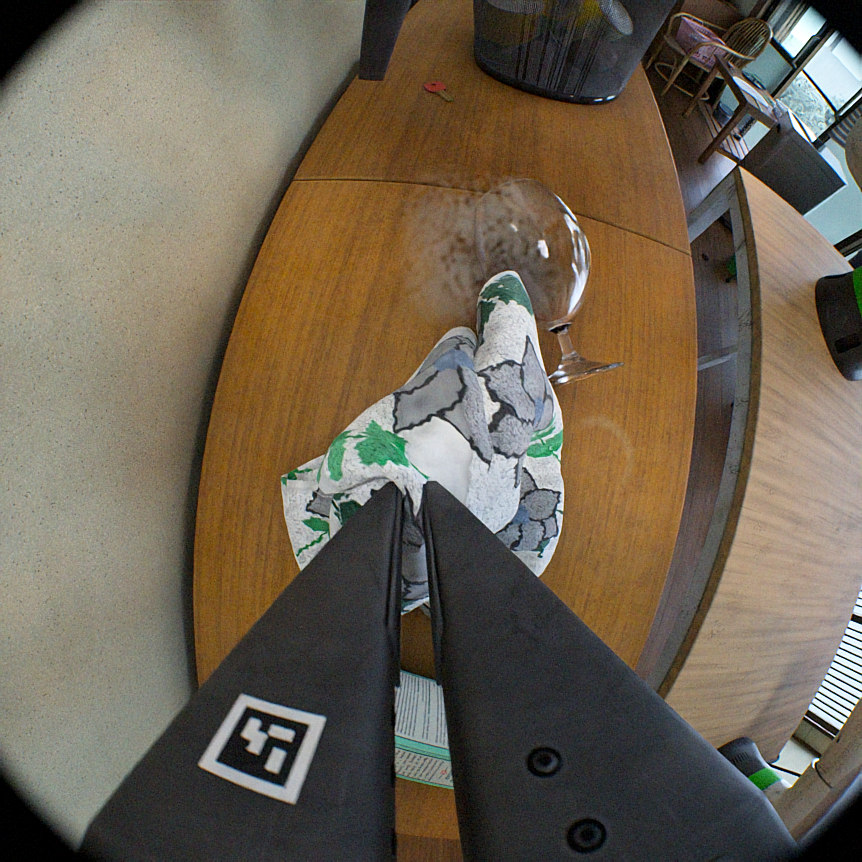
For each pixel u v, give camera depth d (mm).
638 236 274
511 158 281
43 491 112
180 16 69
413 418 139
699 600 247
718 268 1219
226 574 254
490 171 280
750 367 263
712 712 216
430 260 272
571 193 278
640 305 268
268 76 188
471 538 85
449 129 286
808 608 221
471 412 131
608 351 265
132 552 194
